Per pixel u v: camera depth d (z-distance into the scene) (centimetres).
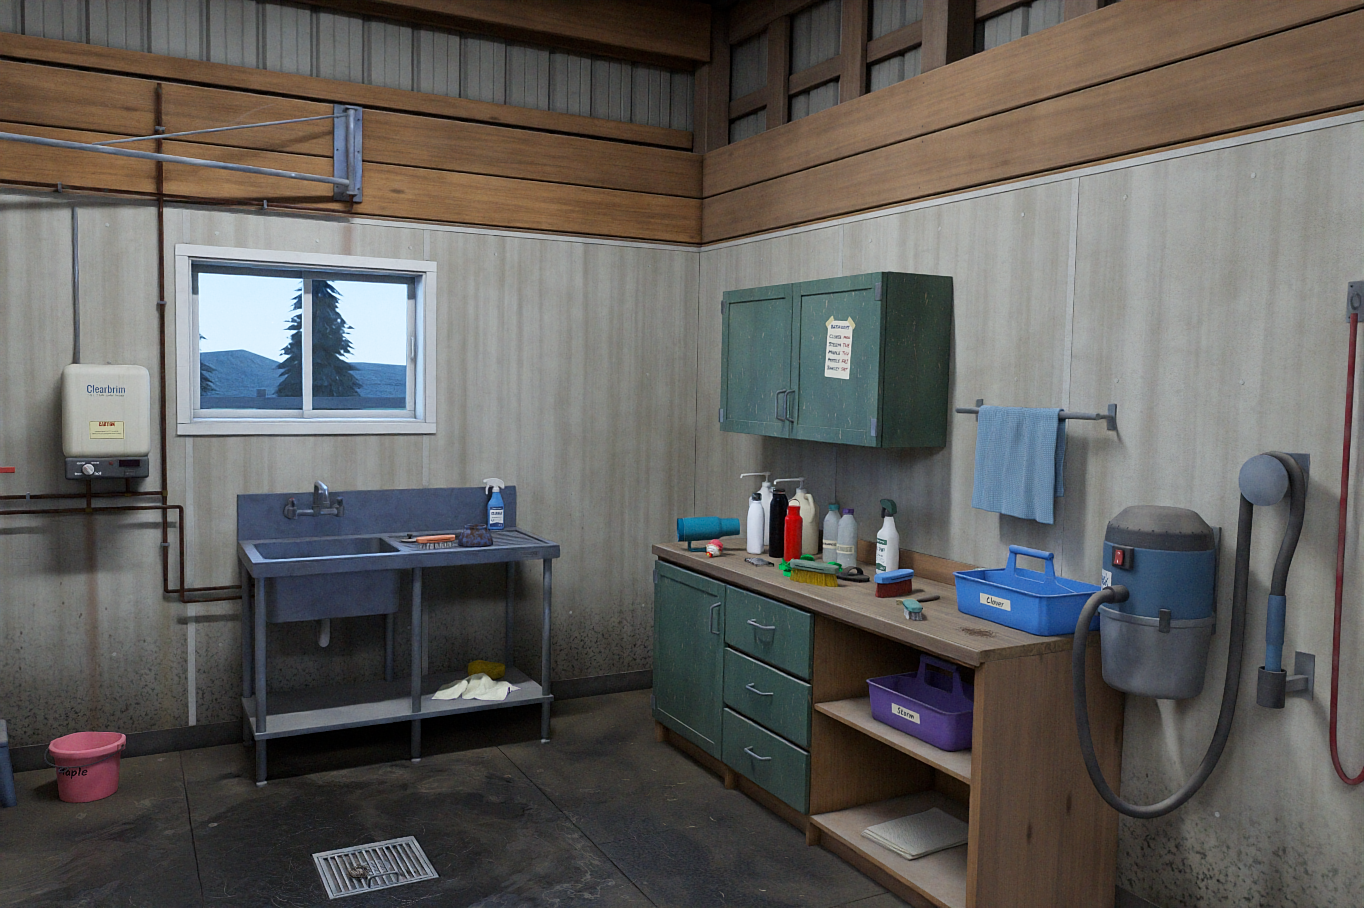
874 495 423.8
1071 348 335.0
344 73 481.7
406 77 494.7
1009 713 296.3
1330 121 262.3
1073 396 334.7
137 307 429.2
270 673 463.2
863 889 336.8
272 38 466.6
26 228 409.5
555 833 373.6
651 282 536.3
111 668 434.0
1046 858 307.4
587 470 527.0
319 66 476.9
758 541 440.8
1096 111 326.6
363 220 467.9
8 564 414.5
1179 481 301.6
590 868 347.5
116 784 402.1
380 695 459.2
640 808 396.8
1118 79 321.8
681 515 553.8
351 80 483.3
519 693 466.1
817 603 355.0
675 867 349.4
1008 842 299.7
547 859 353.3
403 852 358.1
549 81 528.7
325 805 393.8
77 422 398.6
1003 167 361.2
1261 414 279.7
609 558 536.1
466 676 490.8
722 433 530.0
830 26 482.8
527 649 518.7
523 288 504.9
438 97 498.5
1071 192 334.3
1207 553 277.3
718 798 407.7
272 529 457.4
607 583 536.5
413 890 330.3
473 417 497.9
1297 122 271.2
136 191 421.6
